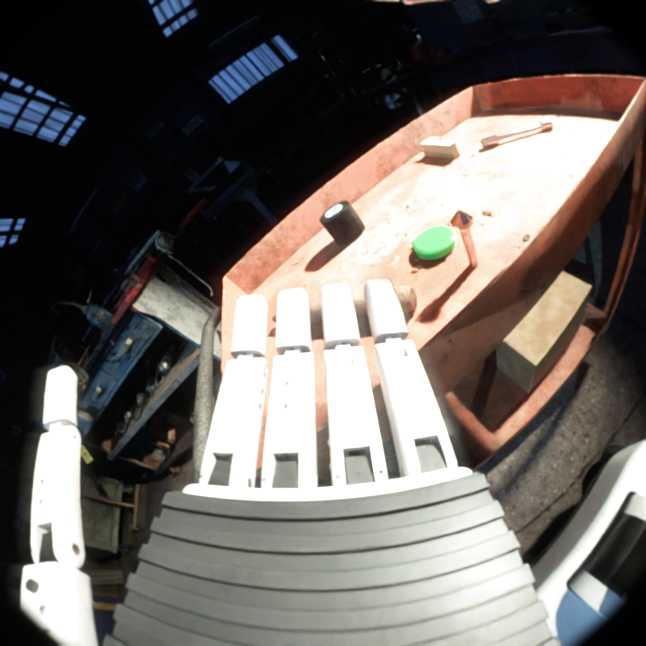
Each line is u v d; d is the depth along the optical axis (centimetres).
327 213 36.9
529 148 23.9
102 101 301.4
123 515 169.3
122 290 115.0
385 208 37.3
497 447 53.8
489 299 12.1
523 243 18.2
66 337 92.5
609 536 13.8
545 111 25.9
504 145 27.9
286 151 386.0
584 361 56.1
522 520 44.3
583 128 18.3
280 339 9.6
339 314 9.9
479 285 19.2
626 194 61.2
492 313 12.9
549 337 44.7
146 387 123.7
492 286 11.6
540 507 43.2
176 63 341.3
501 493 53.5
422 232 26.2
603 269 62.4
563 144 19.9
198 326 121.7
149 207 528.9
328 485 24.0
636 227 23.9
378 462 5.8
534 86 24.7
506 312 13.6
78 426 99.0
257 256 45.7
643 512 10.6
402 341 9.3
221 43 279.5
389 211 36.0
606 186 11.7
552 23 40.7
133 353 98.2
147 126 428.3
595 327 49.3
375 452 6.0
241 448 6.6
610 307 41.6
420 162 40.6
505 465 57.9
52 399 6.3
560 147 20.0
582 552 15.9
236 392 8.2
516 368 54.4
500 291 12.1
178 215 555.7
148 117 416.2
